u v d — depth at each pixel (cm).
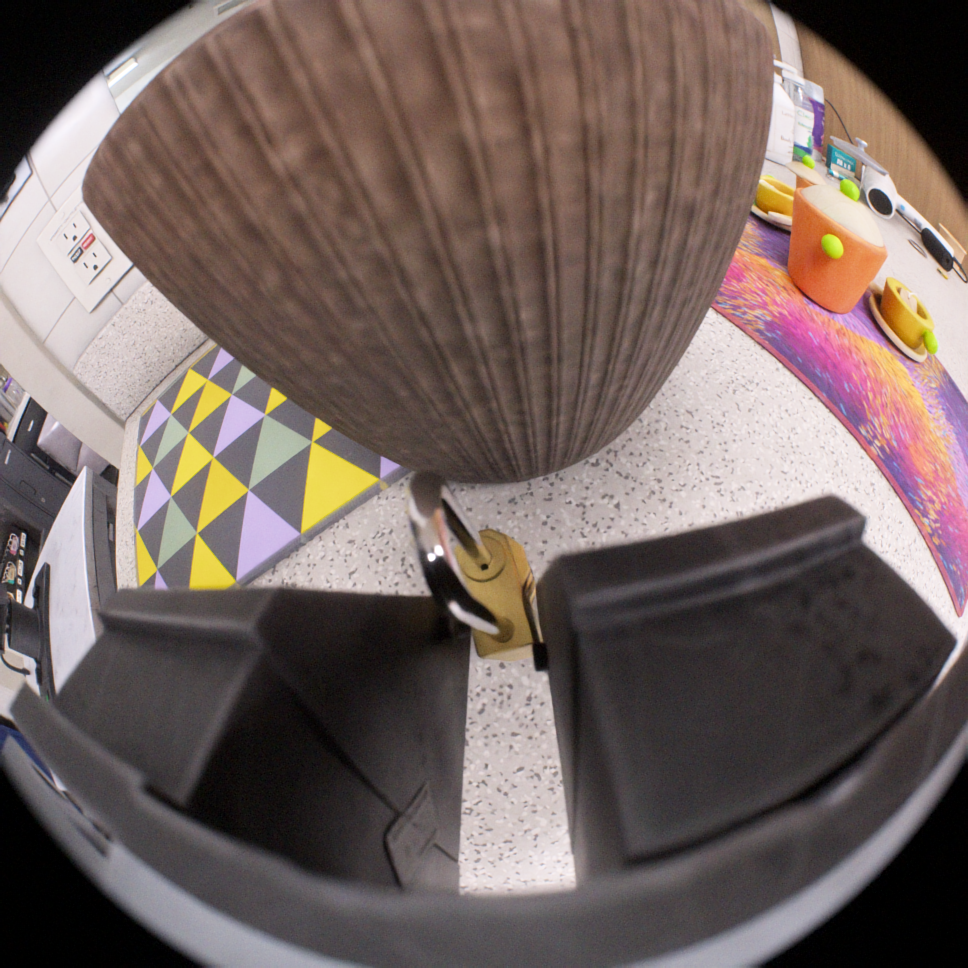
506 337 6.1
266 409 20.8
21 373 14.7
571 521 14.7
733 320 17.4
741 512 13.3
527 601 10.0
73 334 18.7
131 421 26.9
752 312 17.4
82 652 18.2
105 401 24.3
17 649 14.2
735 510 13.4
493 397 7.8
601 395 8.8
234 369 24.0
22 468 73.6
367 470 17.2
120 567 19.0
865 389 13.7
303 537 16.4
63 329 17.4
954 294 14.3
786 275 18.5
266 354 6.7
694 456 14.7
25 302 11.6
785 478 13.3
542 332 6.1
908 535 10.1
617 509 14.5
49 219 8.8
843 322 15.9
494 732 11.8
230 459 19.8
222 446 20.5
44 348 16.4
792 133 23.8
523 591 9.8
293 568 16.2
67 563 23.6
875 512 11.3
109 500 33.3
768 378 15.6
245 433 20.4
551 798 10.2
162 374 27.4
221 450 20.3
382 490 16.9
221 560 16.8
